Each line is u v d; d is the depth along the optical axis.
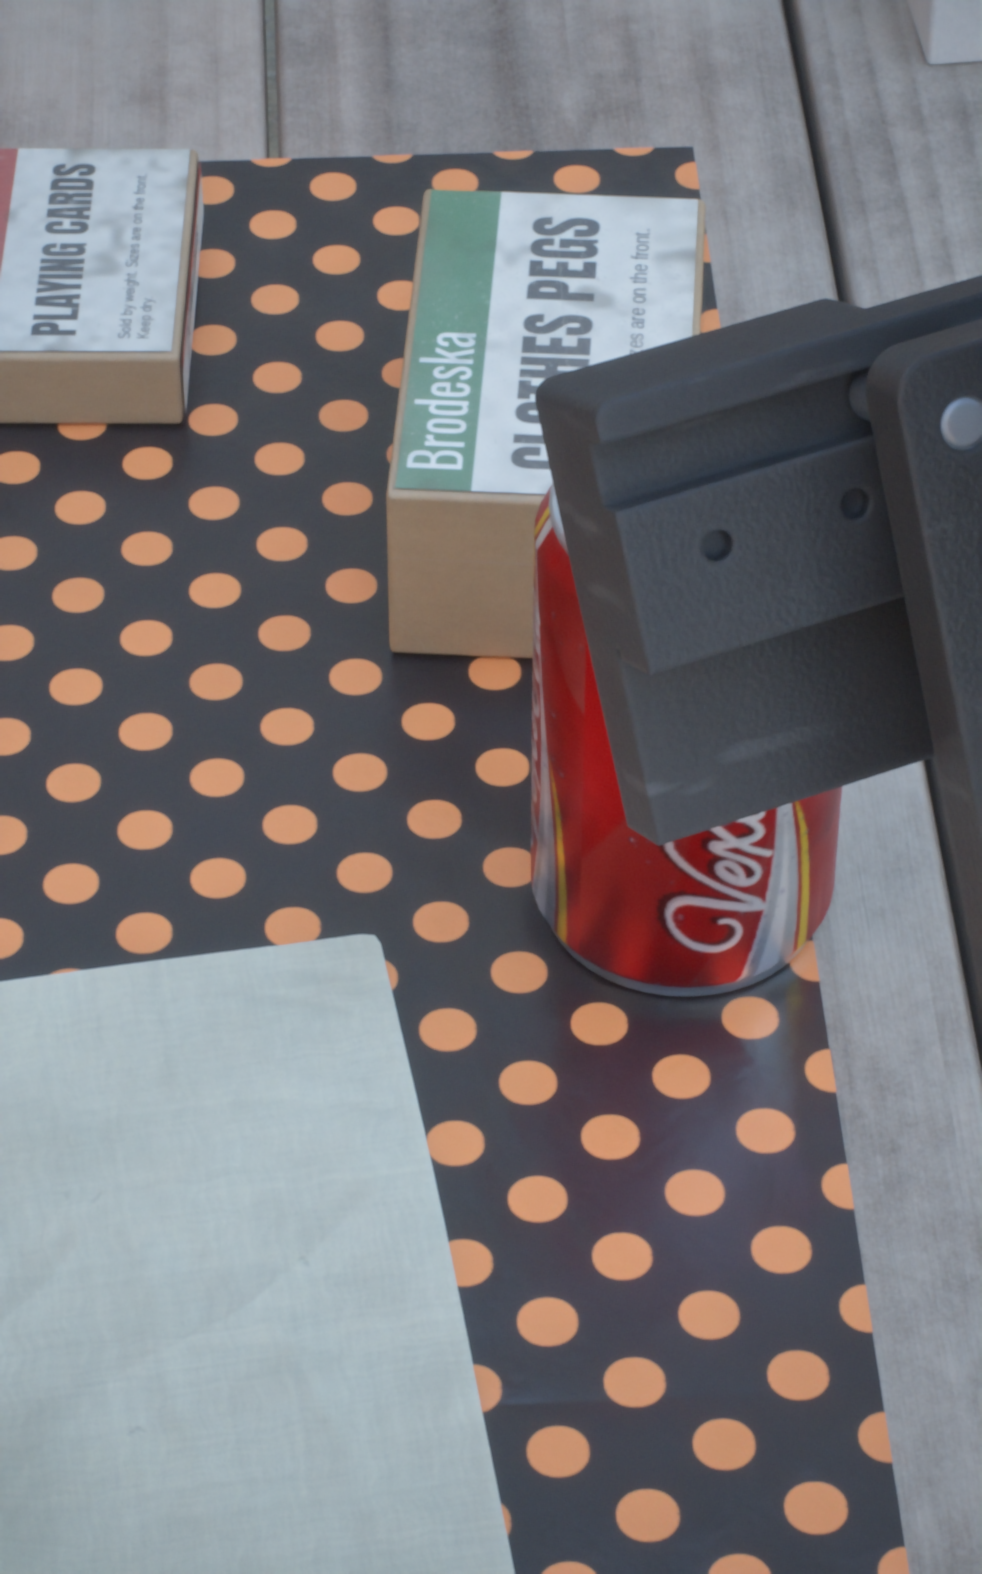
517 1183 0.880
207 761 0.972
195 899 0.940
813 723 0.401
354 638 1.002
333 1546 0.812
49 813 0.959
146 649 0.999
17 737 0.977
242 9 1.196
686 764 0.397
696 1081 0.901
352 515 1.035
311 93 1.166
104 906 0.938
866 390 0.375
